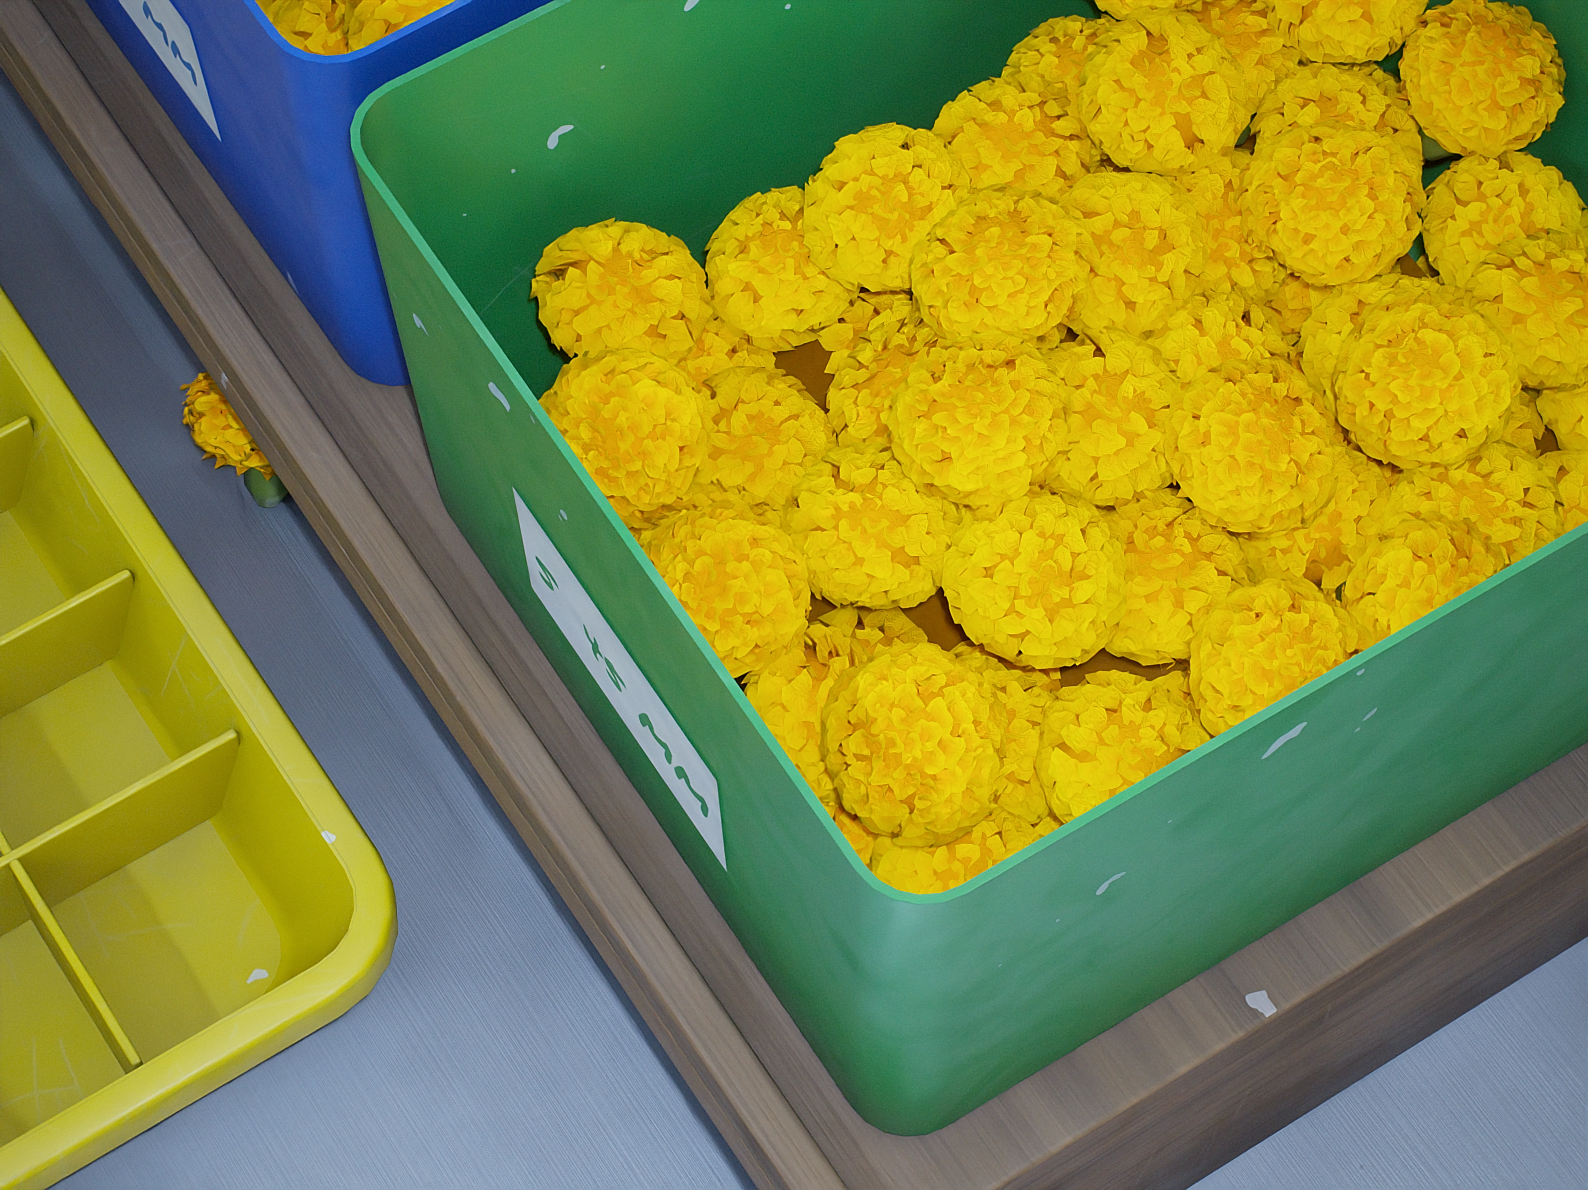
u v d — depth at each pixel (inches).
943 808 32.67
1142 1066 36.20
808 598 34.01
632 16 35.35
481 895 41.49
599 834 36.72
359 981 39.17
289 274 39.96
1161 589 34.67
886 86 38.60
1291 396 34.62
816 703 33.94
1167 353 35.84
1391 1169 40.00
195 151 41.01
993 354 34.08
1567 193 36.94
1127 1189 38.46
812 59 37.51
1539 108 36.43
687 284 36.36
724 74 36.87
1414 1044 40.55
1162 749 33.49
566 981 41.00
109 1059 40.45
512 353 38.46
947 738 32.52
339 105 34.93
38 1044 40.53
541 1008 40.85
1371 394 34.54
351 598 43.27
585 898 36.69
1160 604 34.51
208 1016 40.69
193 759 40.50
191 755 40.50
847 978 32.95
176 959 41.01
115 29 41.36
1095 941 33.57
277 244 39.65
